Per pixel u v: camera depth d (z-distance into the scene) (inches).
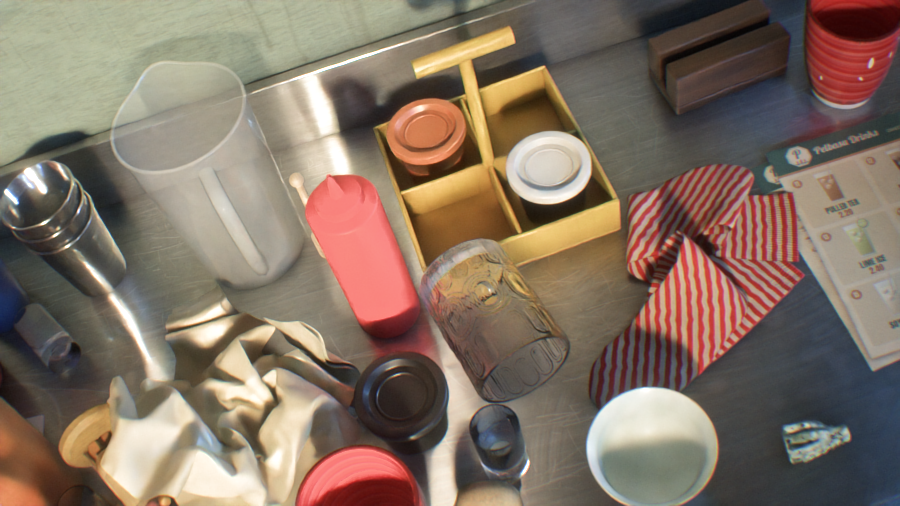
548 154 30.10
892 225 26.68
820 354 25.14
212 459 25.25
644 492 24.11
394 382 26.77
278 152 37.13
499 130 34.20
